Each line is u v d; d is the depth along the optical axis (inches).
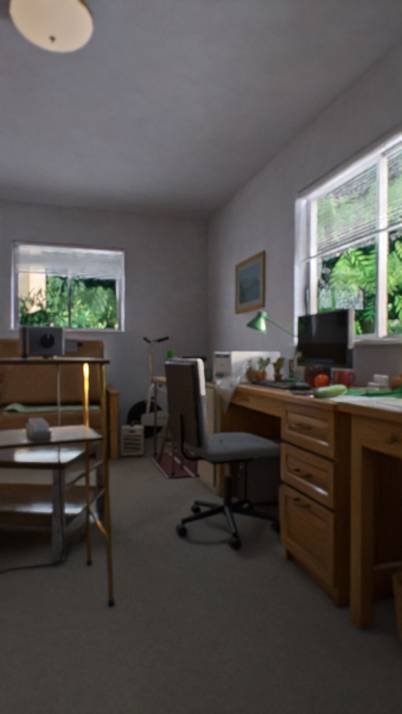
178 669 51.10
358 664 52.07
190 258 195.75
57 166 142.26
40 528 92.02
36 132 120.42
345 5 76.11
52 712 44.89
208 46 86.42
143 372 190.06
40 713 44.76
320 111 109.32
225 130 118.84
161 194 166.78
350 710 45.33
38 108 108.61
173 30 82.20
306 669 51.20
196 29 81.91
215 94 102.39
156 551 81.58
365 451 58.49
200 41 85.05
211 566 75.93
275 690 47.98
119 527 92.76
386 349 87.83
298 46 86.30
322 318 95.17
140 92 101.75
